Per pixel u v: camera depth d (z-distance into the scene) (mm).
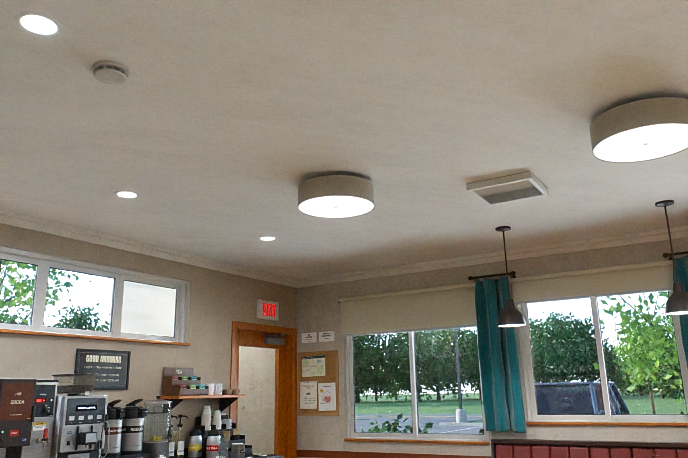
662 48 2321
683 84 2601
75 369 4407
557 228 4895
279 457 5175
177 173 3513
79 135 2978
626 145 2834
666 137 2753
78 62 2332
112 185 3688
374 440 5943
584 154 3357
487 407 5394
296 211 4292
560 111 2830
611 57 2376
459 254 5754
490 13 2083
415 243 5291
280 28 2143
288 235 4935
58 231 4453
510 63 2404
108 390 4624
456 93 2638
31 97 2594
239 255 5603
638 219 4682
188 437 5215
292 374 6565
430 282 6020
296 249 5418
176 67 2382
